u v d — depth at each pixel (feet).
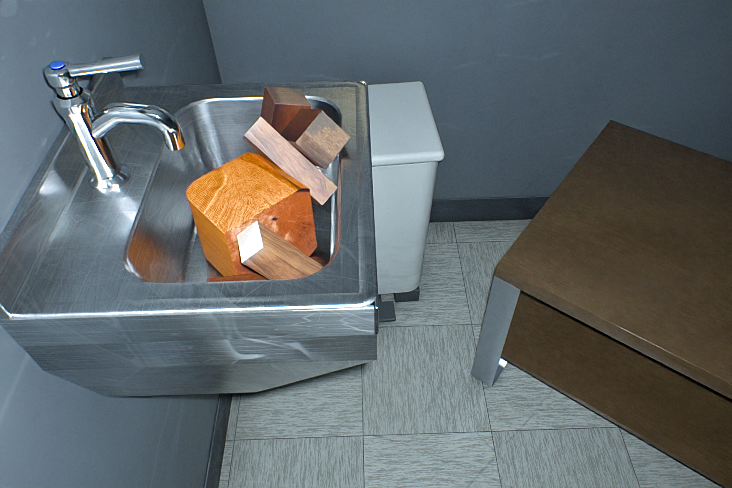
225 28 4.268
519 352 4.194
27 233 1.809
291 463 4.186
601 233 3.753
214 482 3.965
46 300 1.756
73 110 1.859
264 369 2.044
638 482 4.054
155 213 2.152
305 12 4.193
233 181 2.146
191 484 3.511
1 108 1.769
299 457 4.215
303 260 2.126
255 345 1.871
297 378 2.205
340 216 1.993
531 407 4.460
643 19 4.310
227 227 1.978
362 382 4.632
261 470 4.154
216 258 2.231
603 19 4.300
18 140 1.851
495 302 3.829
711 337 3.188
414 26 4.299
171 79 3.374
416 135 3.951
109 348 1.859
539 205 5.737
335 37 4.346
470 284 5.314
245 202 2.065
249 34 4.309
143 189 2.106
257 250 1.903
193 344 1.856
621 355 4.163
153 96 2.536
